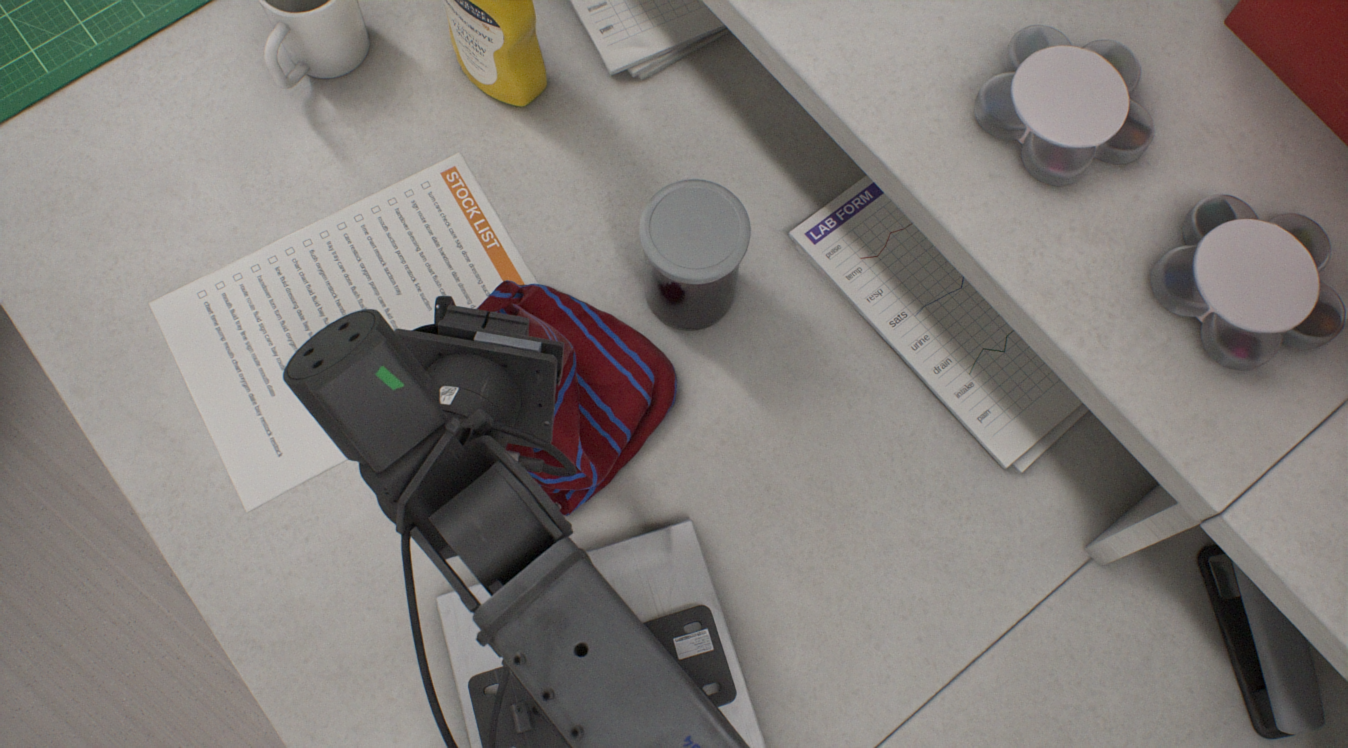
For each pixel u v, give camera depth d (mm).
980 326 934
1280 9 709
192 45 1025
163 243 959
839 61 738
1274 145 722
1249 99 734
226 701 1599
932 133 721
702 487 897
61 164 982
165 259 954
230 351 927
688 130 1005
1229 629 859
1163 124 726
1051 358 690
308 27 940
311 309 940
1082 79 711
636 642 503
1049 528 891
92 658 1616
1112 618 868
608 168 991
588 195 982
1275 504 643
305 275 951
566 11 1045
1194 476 648
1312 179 715
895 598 870
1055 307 682
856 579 874
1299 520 640
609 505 890
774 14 749
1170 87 736
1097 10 755
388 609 860
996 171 712
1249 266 669
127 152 987
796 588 871
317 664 846
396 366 551
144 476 891
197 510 883
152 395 914
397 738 829
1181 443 654
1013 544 886
